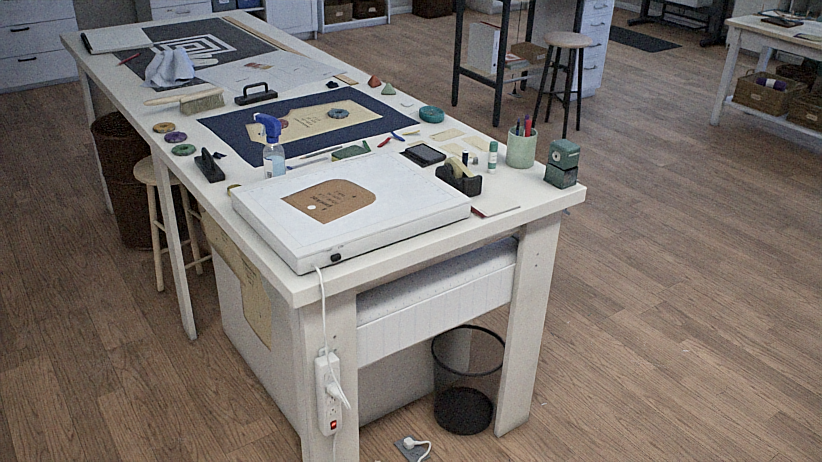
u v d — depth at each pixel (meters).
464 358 2.494
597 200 3.774
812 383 2.546
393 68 5.698
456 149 2.069
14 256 3.140
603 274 3.148
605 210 3.678
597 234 3.458
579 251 3.314
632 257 3.280
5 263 3.089
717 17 6.560
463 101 5.062
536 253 1.943
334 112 2.269
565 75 5.046
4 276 3.001
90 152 4.140
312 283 1.453
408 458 2.198
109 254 3.179
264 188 1.703
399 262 1.571
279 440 2.253
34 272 3.035
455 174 1.841
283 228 1.538
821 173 4.172
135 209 3.079
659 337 2.765
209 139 2.088
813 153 4.437
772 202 3.816
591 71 5.070
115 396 2.398
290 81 2.569
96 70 2.637
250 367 2.542
